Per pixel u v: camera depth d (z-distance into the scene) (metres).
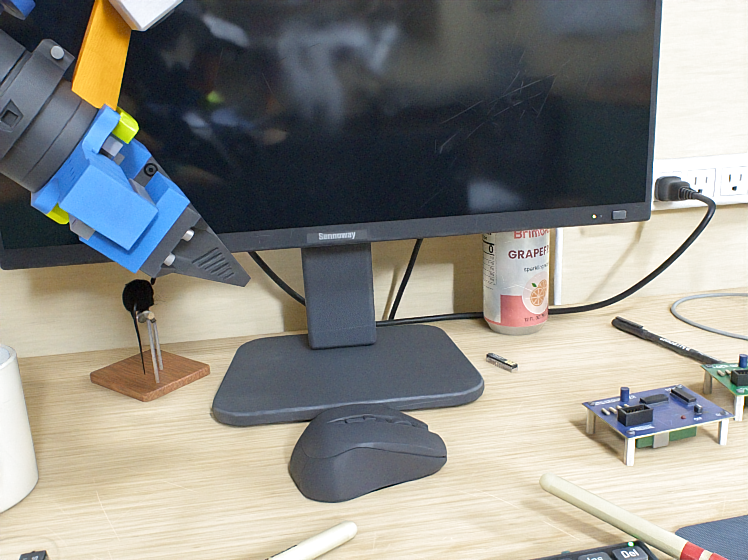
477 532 0.409
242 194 0.562
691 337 0.677
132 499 0.462
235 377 0.611
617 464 0.470
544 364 0.635
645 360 0.631
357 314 0.651
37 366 0.699
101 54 0.337
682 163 0.765
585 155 0.581
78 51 0.521
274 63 0.537
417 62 0.548
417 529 0.415
